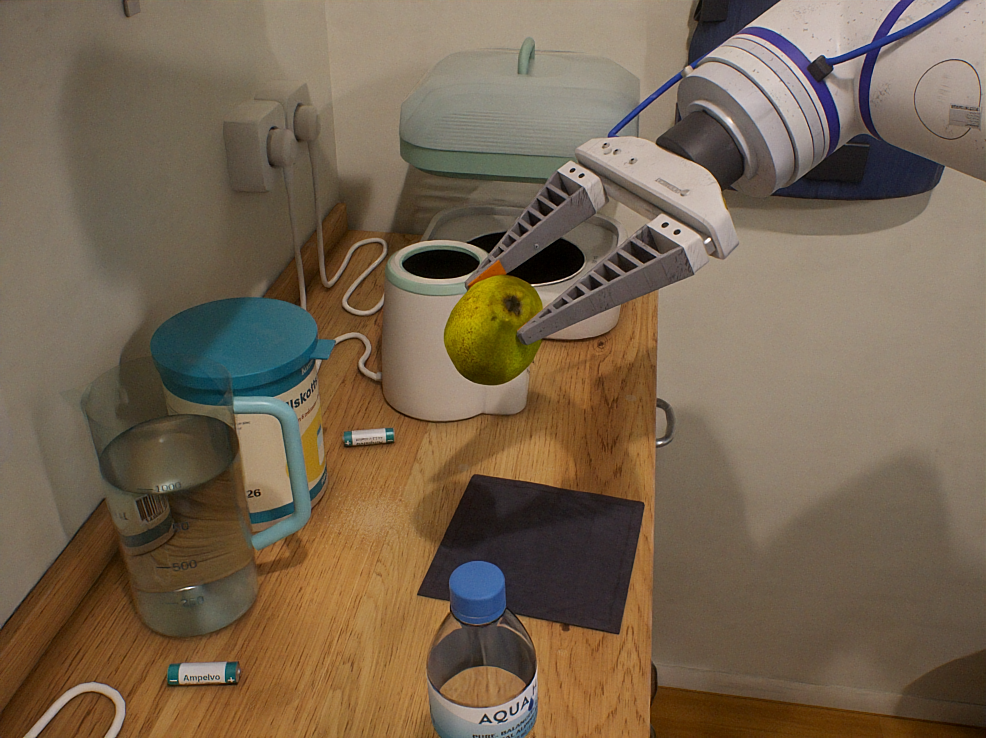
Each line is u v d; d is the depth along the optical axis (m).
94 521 0.779
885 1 0.569
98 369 0.782
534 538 0.826
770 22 0.602
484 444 0.944
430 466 0.913
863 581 1.603
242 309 0.836
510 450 0.936
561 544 0.820
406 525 0.840
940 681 1.691
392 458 0.922
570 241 1.244
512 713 0.509
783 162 0.596
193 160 0.917
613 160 0.633
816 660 1.710
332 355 1.085
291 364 0.767
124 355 0.821
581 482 0.895
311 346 0.788
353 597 0.766
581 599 0.765
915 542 1.546
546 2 1.207
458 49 1.253
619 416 0.988
